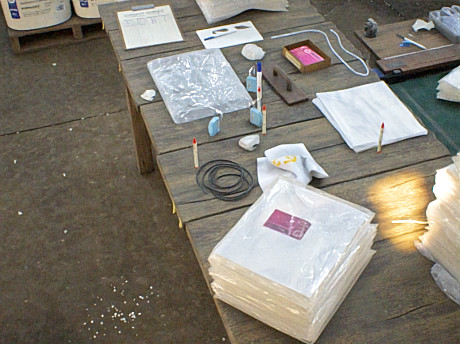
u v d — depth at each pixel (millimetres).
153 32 2557
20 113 3594
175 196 1874
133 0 2768
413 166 1947
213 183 1896
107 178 3183
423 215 1796
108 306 2616
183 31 2566
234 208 1835
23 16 3939
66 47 4101
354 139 2025
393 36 2591
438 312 1558
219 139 2063
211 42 2499
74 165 3260
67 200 3075
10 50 4089
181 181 1921
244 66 2370
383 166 1950
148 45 2487
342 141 2041
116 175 3198
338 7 4407
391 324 1536
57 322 2564
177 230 2916
